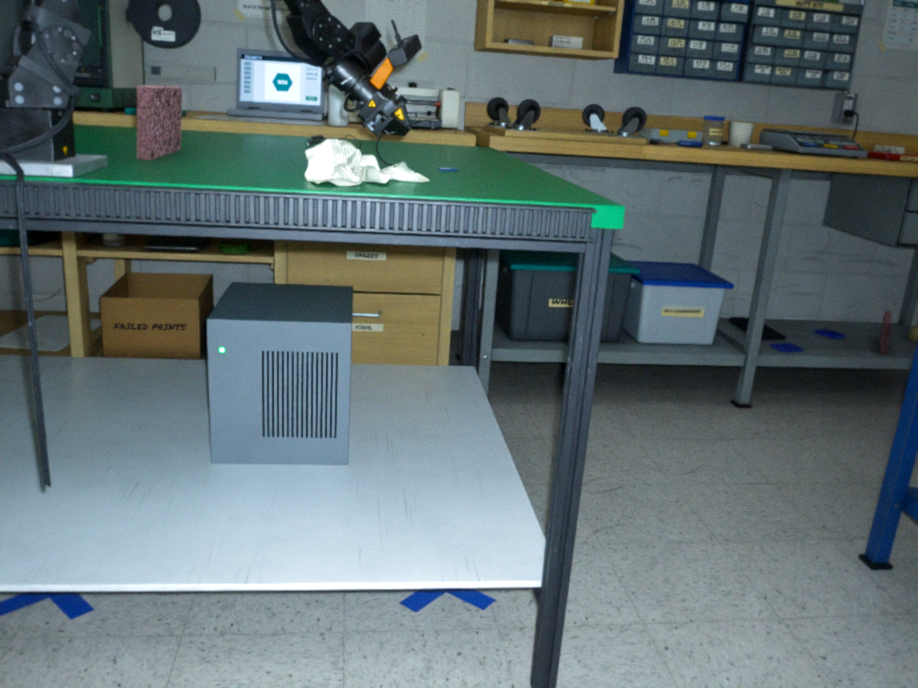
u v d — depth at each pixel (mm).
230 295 1766
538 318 2769
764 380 3176
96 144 1536
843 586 1795
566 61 2948
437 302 2512
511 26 2877
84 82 2232
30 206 992
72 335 2417
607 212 1113
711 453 2459
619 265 2782
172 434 1800
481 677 1440
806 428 2709
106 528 1408
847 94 3073
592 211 1078
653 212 3168
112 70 2266
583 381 1208
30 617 1509
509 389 2888
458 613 1616
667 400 2885
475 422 1984
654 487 2213
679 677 1472
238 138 1938
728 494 2200
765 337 3018
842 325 3306
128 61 2426
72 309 2393
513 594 1691
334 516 1503
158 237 2515
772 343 2969
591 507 2080
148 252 2376
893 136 3174
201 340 2585
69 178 1022
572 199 1152
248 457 1681
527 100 2429
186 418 1890
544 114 2973
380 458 1754
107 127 2046
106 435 1771
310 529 1453
